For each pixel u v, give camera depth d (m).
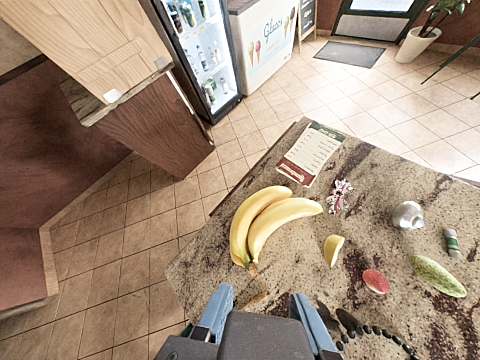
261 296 0.268
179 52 1.029
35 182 1.284
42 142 1.179
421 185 0.311
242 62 1.510
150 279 1.147
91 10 0.554
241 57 1.469
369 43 2.000
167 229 1.311
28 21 0.481
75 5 0.526
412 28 1.696
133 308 1.078
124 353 0.969
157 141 1.053
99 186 1.710
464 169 1.093
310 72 1.951
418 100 1.439
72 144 1.322
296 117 1.634
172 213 1.375
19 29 0.477
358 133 1.396
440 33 1.456
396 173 0.332
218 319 0.080
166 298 1.068
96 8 0.559
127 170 1.748
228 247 0.326
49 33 0.517
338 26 2.131
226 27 1.178
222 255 0.321
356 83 1.701
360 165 0.356
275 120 1.672
